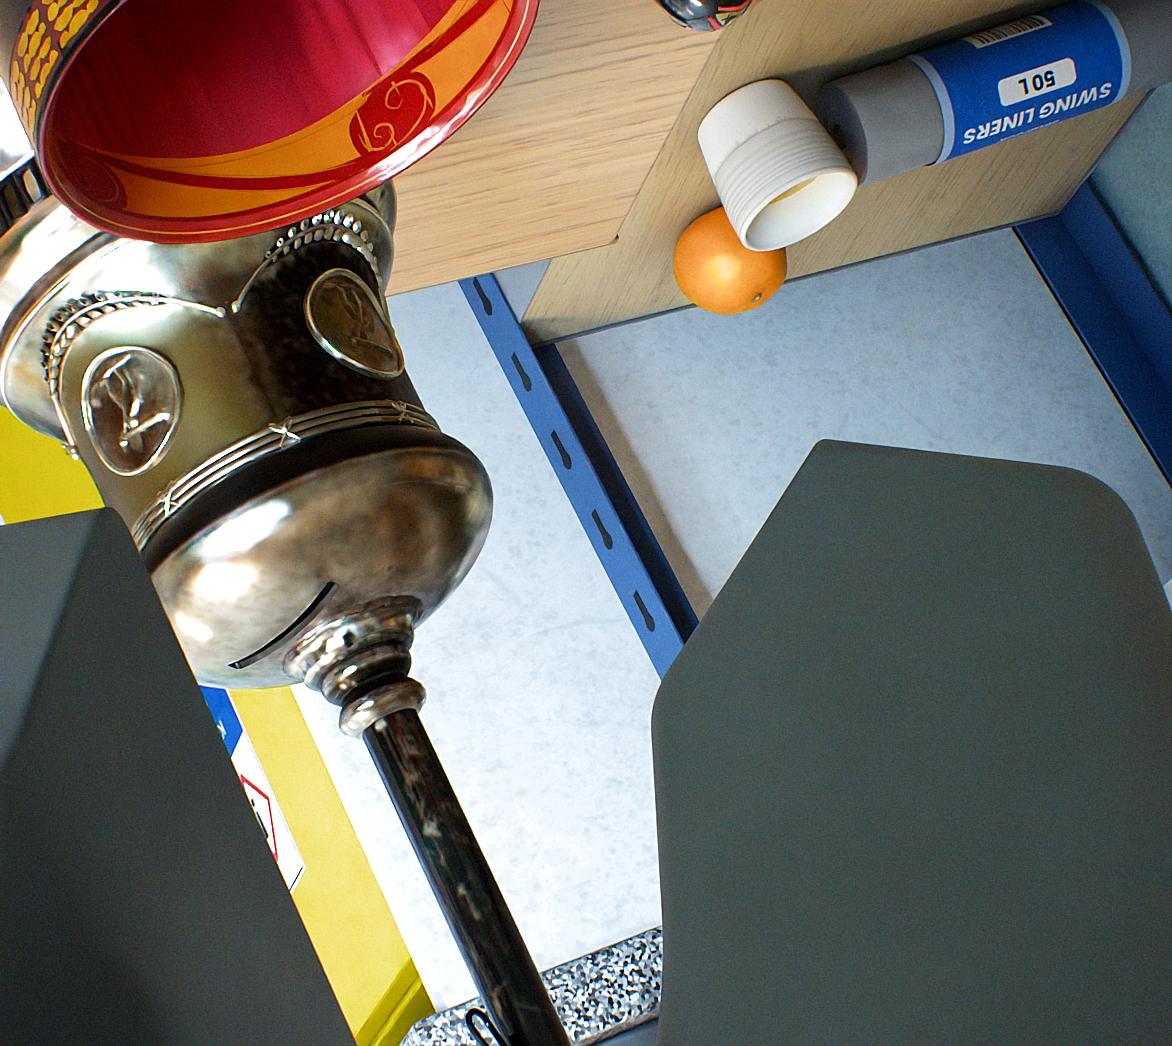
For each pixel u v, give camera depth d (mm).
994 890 101
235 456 415
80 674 133
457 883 412
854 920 101
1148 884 100
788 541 125
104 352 426
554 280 1302
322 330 429
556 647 1322
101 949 130
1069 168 1481
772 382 1456
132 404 424
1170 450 1465
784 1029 96
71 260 425
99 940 130
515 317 1324
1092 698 111
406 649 430
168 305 424
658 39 526
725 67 1188
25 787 122
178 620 418
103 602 139
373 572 419
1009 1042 94
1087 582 119
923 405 1483
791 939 100
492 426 1380
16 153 426
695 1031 97
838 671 115
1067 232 1528
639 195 1262
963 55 1241
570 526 1363
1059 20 1262
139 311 425
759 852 105
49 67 303
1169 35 1274
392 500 415
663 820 107
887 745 110
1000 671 114
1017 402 1507
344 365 428
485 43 346
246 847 160
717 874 104
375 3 360
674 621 1300
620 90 537
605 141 554
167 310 424
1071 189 1510
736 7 341
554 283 1305
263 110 360
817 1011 97
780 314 1484
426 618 447
